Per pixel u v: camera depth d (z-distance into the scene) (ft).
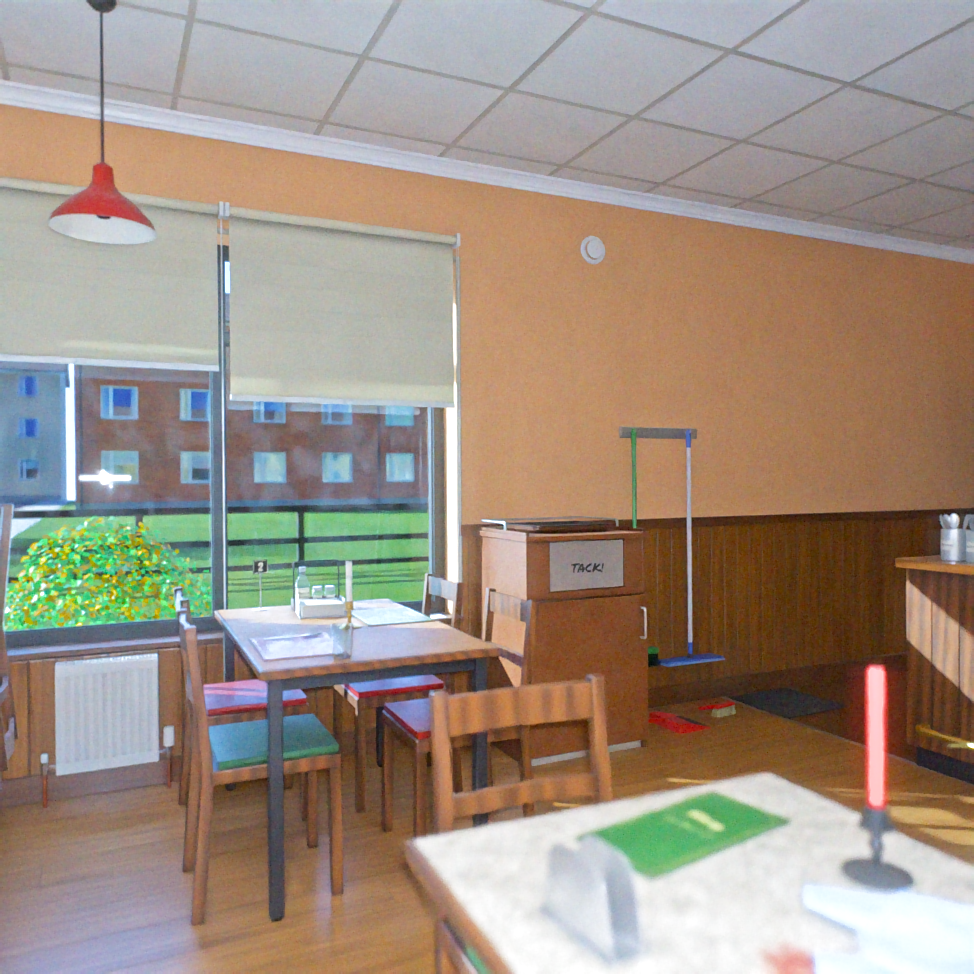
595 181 14.008
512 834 4.068
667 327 15.053
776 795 4.544
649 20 9.088
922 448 18.056
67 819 10.150
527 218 13.789
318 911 7.949
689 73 10.282
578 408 14.243
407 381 12.757
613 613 12.371
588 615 12.180
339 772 8.260
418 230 12.953
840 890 3.384
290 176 12.085
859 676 17.153
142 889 8.399
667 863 3.717
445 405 13.005
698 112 11.386
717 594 15.584
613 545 12.457
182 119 11.326
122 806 10.545
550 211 13.979
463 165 13.126
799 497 16.489
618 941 3.105
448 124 11.722
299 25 9.142
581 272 14.252
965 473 18.686
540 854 3.849
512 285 13.675
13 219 10.473
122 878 8.634
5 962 7.138
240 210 11.538
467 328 13.327
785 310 16.296
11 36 9.332
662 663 14.736
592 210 14.341
